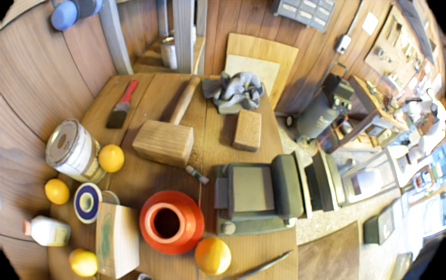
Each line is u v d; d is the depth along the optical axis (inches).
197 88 17.49
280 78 46.96
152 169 11.14
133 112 14.29
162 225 8.78
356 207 43.10
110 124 12.39
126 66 18.70
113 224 5.51
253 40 36.88
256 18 31.16
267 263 7.74
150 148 9.69
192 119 14.59
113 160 8.84
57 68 7.24
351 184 44.00
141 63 23.82
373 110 32.08
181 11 12.72
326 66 41.27
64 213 6.75
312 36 32.83
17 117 3.21
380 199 44.57
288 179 6.43
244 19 31.76
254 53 40.28
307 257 32.46
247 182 6.89
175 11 12.63
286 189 6.16
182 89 17.11
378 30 20.22
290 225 8.95
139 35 23.22
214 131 14.06
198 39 32.76
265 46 38.14
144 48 27.18
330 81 37.17
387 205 41.67
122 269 4.55
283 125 65.28
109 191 9.24
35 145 5.64
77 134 6.78
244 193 6.56
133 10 17.55
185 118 14.56
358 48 30.51
